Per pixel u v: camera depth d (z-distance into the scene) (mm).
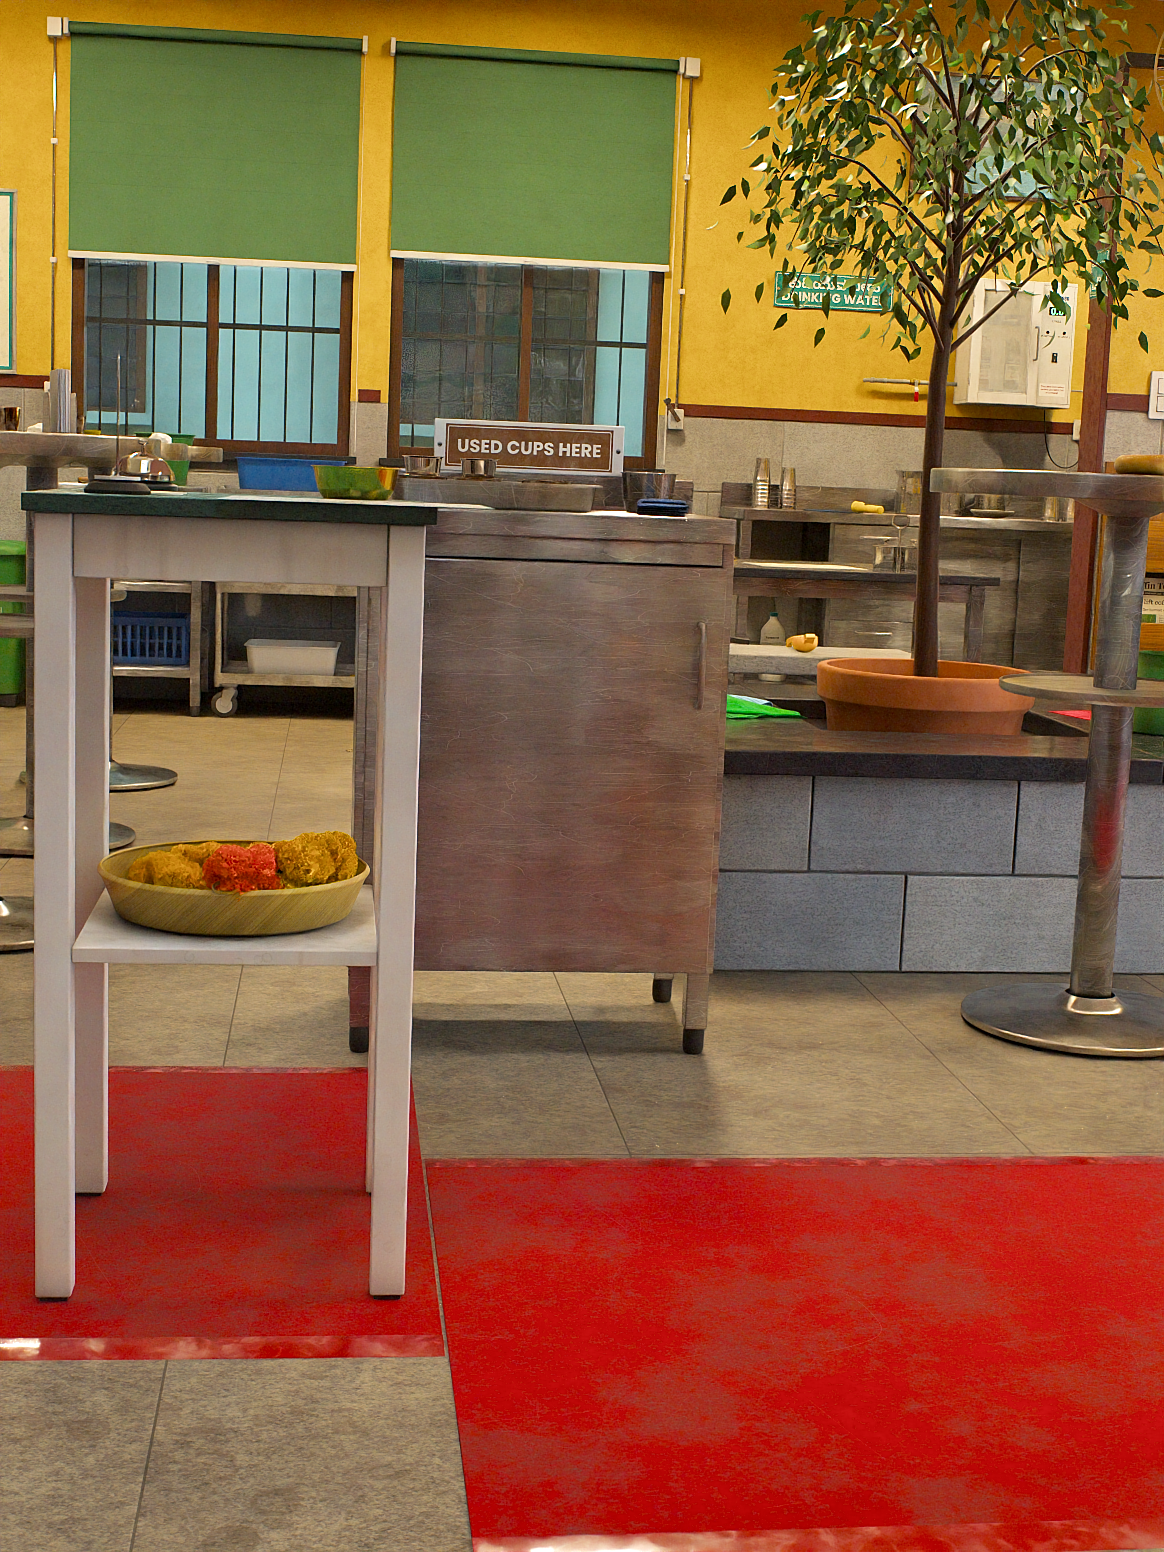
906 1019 3696
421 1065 3287
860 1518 1884
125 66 7750
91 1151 2615
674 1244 2549
